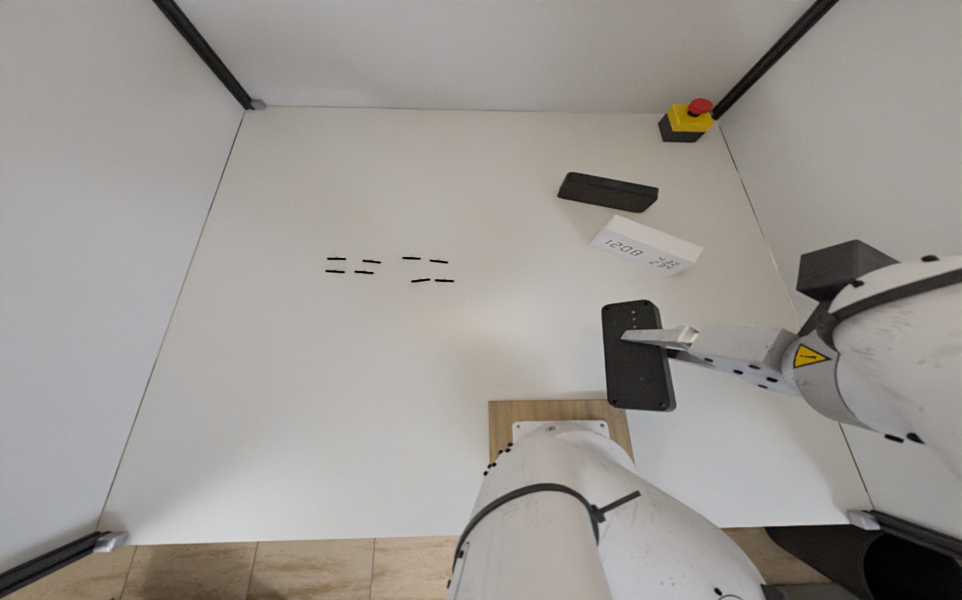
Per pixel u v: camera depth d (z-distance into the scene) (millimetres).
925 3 380
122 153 419
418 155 626
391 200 584
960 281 109
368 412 449
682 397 472
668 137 648
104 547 369
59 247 354
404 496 413
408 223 567
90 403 383
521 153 637
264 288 512
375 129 647
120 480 408
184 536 389
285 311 499
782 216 550
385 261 537
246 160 606
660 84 620
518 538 120
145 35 449
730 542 187
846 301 140
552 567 103
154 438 427
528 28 515
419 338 491
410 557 1008
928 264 127
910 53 392
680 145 661
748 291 541
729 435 455
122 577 965
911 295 116
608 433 437
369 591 974
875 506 426
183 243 510
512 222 576
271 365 468
